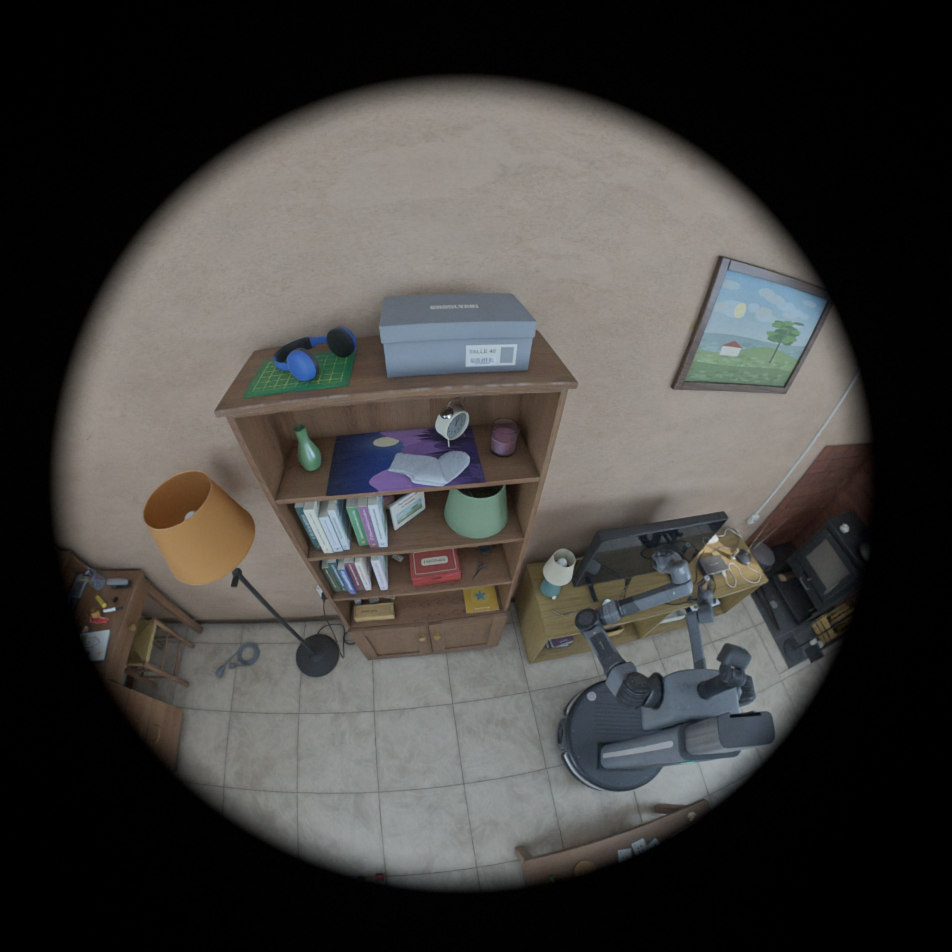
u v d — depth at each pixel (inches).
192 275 27.10
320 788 57.40
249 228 25.53
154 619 63.45
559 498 60.98
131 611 54.42
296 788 56.71
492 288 33.92
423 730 67.80
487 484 38.69
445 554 56.91
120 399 34.18
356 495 37.05
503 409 44.21
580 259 32.37
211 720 63.95
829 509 86.29
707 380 45.35
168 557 35.13
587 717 61.22
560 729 66.34
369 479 38.23
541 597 67.96
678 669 75.85
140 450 40.19
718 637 80.85
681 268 33.43
